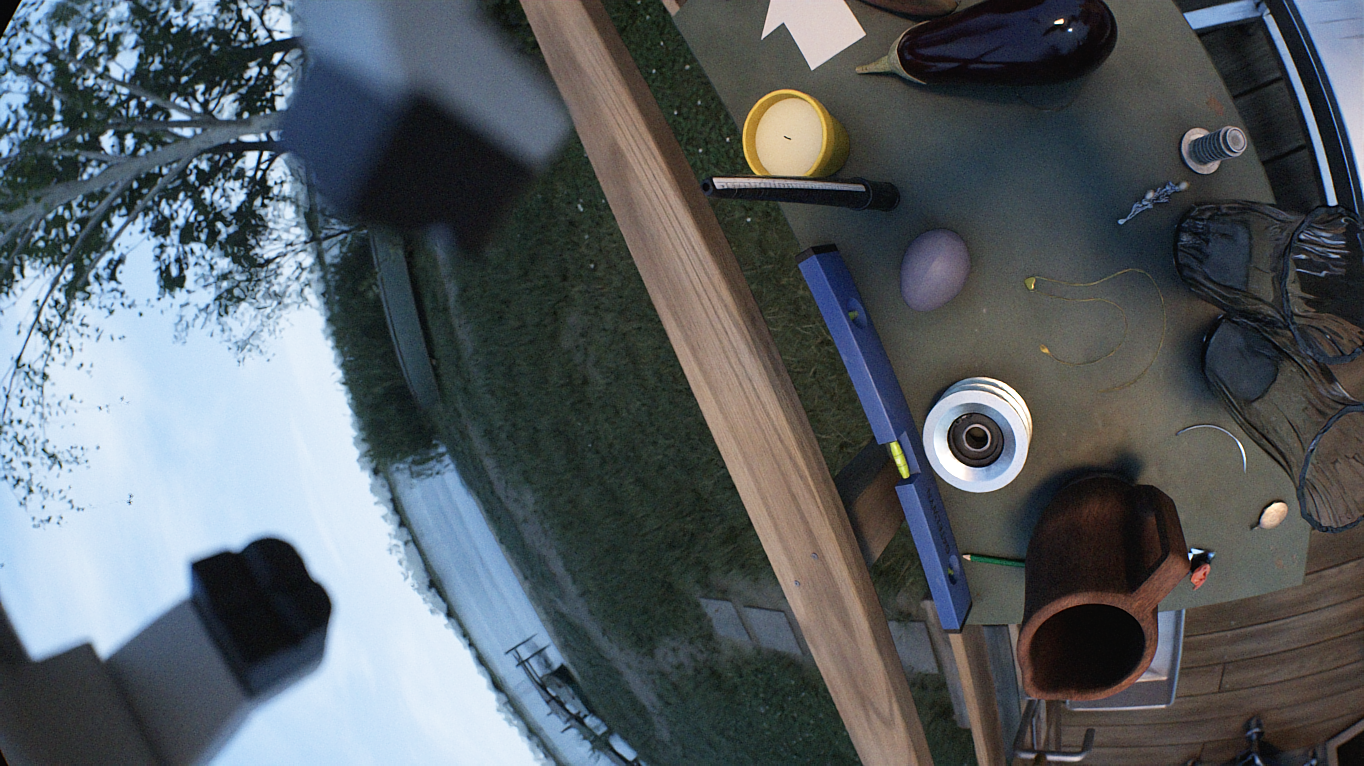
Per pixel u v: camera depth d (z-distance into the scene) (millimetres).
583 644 6975
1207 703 604
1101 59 168
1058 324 308
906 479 424
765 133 378
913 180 356
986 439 387
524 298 3683
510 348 4232
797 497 370
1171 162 193
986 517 408
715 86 456
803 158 363
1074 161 252
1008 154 289
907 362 424
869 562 399
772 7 367
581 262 2904
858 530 399
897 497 458
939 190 343
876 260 411
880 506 432
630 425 3209
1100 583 202
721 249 361
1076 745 982
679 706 4723
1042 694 230
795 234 463
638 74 360
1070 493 295
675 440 2827
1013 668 1306
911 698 383
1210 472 227
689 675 4041
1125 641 213
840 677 408
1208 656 622
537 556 6726
